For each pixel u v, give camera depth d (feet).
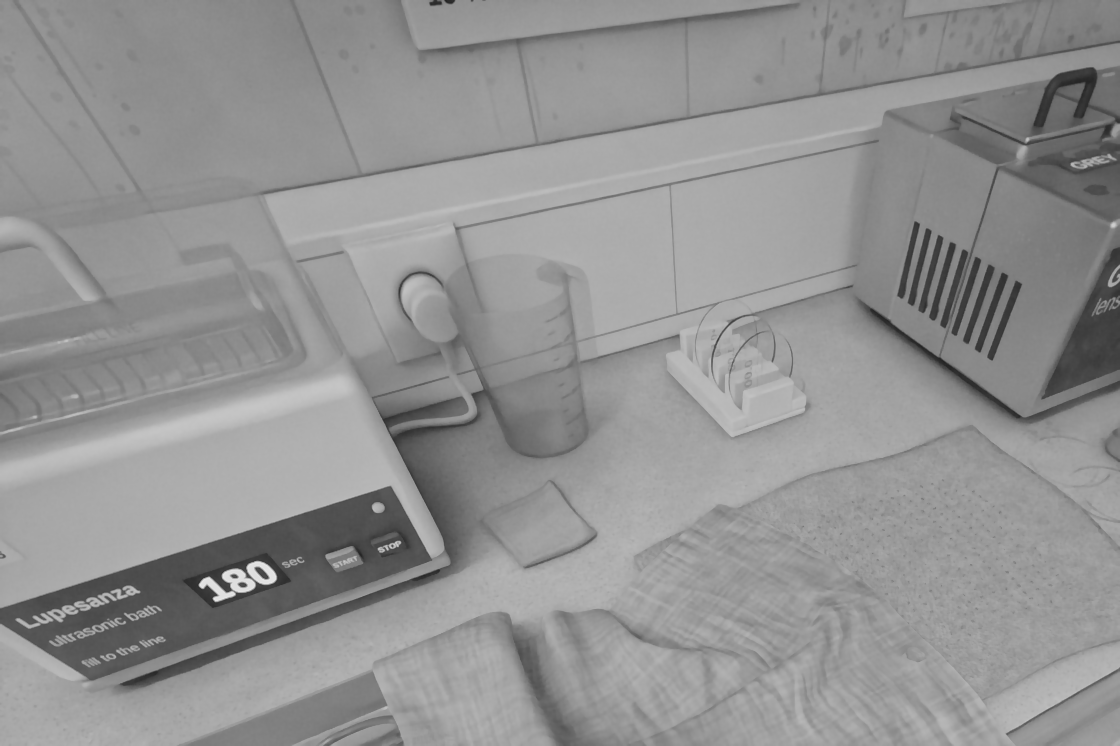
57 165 1.329
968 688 1.286
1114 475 1.696
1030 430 1.797
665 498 1.619
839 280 2.185
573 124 1.714
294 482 1.109
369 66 1.446
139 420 0.959
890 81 2.043
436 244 1.501
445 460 1.686
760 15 1.740
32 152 1.300
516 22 1.481
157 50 1.283
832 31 1.855
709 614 1.381
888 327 2.087
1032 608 1.415
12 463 0.908
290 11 1.330
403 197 1.521
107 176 1.374
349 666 1.322
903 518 1.572
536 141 1.702
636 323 1.934
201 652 1.274
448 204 1.504
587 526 1.524
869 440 1.761
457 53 1.501
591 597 1.435
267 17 1.321
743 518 1.547
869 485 1.628
